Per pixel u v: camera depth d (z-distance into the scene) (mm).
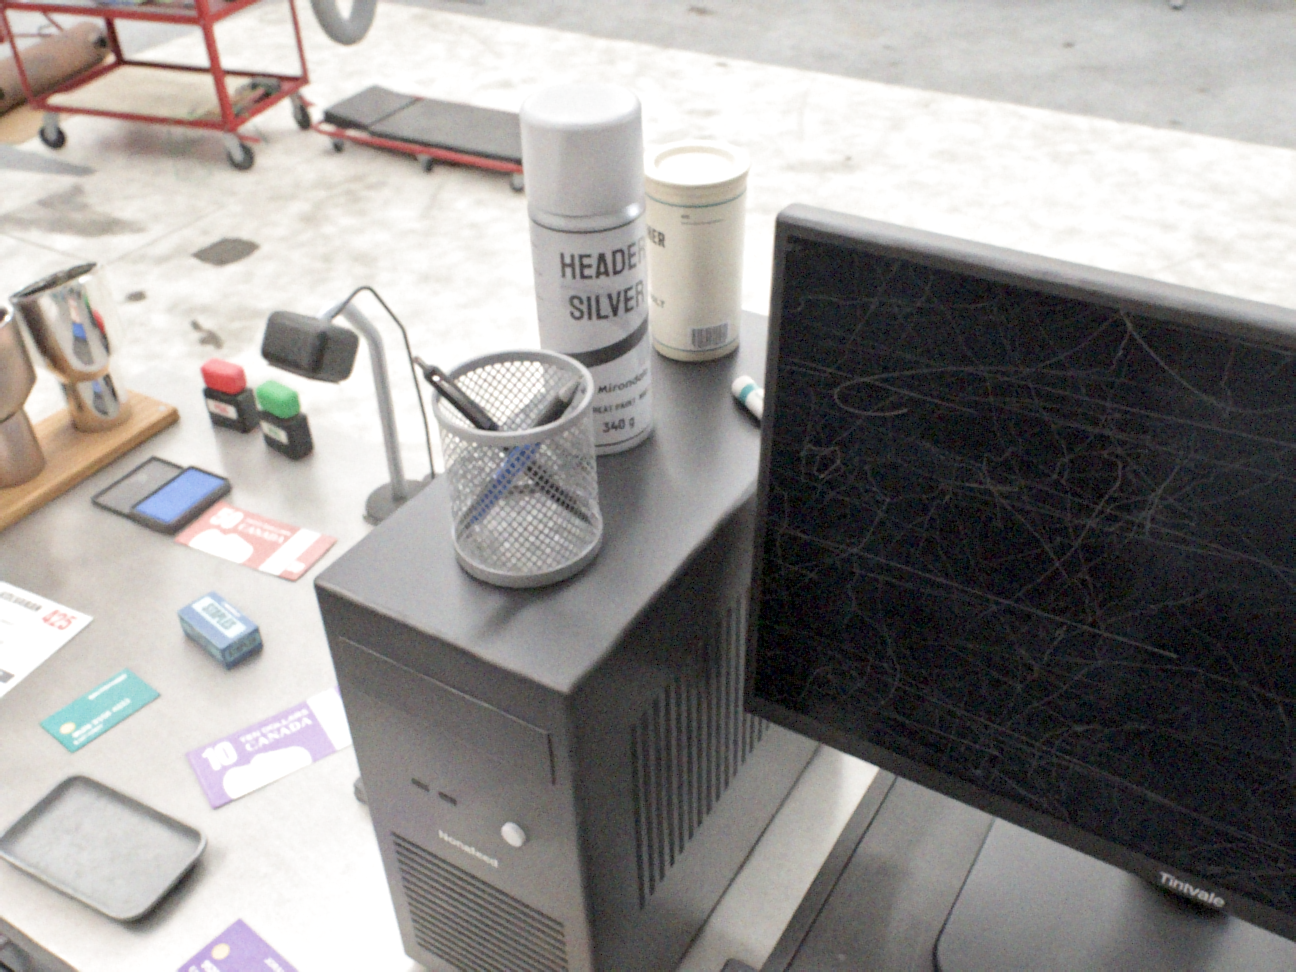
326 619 684
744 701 782
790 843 958
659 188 768
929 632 677
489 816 703
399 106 4509
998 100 4692
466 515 644
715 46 5307
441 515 712
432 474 1343
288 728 1068
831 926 781
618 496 721
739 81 4951
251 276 3731
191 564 1249
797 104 4727
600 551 682
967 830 835
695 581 690
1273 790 610
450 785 708
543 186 659
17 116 4882
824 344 627
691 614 700
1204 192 3985
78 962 896
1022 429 591
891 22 5492
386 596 658
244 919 920
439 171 4323
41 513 1325
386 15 5824
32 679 1127
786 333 636
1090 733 652
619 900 734
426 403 3139
